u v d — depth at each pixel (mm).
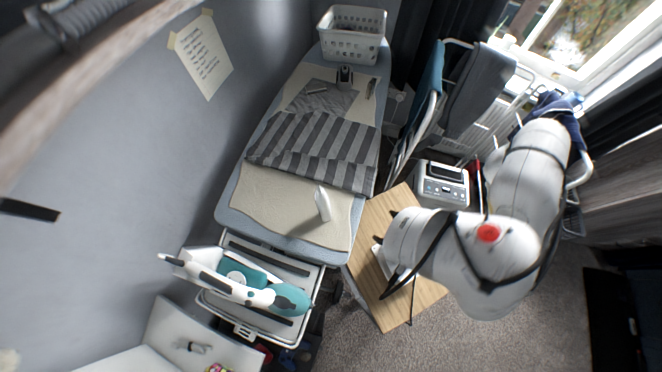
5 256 131
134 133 310
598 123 603
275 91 878
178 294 516
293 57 927
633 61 466
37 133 79
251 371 352
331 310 1130
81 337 222
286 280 437
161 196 420
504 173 169
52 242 186
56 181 185
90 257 247
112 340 284
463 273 133
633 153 556
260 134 591
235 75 578
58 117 89
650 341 645
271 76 798
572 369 747
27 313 150
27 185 151
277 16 657
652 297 719
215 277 306
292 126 598
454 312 1060
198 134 507
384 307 515
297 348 631
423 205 1015
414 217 216
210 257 380
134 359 290
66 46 90
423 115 622
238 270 394
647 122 459
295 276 441
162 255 289
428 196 920
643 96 417
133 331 341
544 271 149
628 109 474
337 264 437
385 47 798
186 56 372
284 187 518
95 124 228
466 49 691
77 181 216
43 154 164
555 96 483
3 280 128
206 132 538
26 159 75
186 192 512
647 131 463
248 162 553
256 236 467
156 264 422
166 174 425
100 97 224
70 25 89
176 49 338
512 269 104
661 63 384
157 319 394
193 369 343
